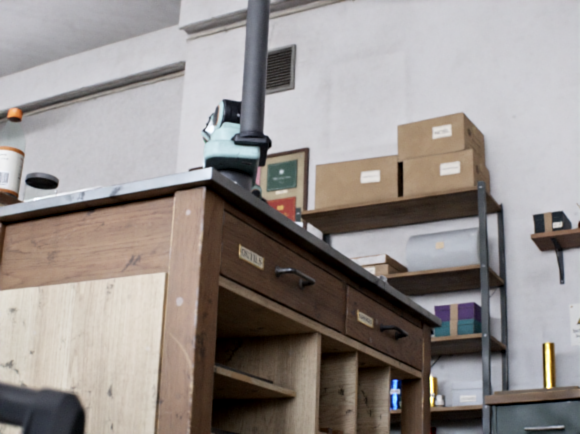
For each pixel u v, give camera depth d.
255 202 1.632
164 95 6.402
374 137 4.976
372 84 5.091
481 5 4.902
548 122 4.497
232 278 1.579
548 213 4.137
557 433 3.369
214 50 5.759
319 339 1.874
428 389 2.411
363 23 5.255
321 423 2.036
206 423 1.444
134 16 6.306
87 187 6.491
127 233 1.607
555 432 3.374
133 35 6.560
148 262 1.563
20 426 0.746
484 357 3.910
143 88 6.528
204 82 5.713
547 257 4.286
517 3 4.794
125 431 1.450
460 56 4.869
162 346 1.476
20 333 1.633
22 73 7.100
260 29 1.986
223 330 1.892
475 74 4.789
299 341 1.885
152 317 1.495
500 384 4.204
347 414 2.013
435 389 4.233
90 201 1.635
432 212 4.508
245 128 1.907
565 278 4.208
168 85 6.414
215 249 1.538
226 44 5.725
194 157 5.557
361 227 4.770
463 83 4.808
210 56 5.759
